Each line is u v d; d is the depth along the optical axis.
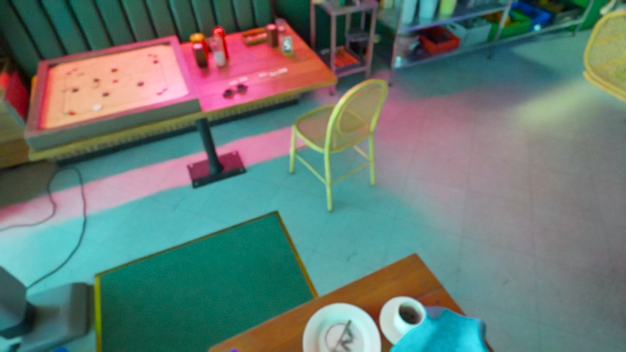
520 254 2.015
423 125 2.853
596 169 2.483
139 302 1.837
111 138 1.628
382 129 2.823
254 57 2.114
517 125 2.840
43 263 2.009
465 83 3.286
